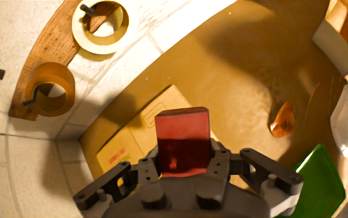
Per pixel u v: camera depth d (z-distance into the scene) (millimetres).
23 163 241
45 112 218
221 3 357
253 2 345
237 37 347
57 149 395
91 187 74
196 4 322
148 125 372
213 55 363
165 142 125
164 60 414
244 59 331
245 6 353
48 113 224
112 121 443
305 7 269
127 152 381
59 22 162
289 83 279
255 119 299
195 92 363
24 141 281
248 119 305
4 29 90
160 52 418
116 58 339
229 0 359
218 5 360
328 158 178
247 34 338
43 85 228
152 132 365
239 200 52
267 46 313
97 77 348
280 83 288
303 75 266
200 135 122
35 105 193
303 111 256
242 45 339
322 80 240
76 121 424
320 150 199
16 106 199
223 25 368
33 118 261
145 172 83
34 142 318
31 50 160
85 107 404
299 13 279
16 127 246
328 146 210
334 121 206
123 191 98
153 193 57
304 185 218
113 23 253
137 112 413
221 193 51
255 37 328
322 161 202
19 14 99
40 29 155
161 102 374
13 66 154
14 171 198
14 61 150
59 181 324
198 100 356
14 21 100
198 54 379
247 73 323
